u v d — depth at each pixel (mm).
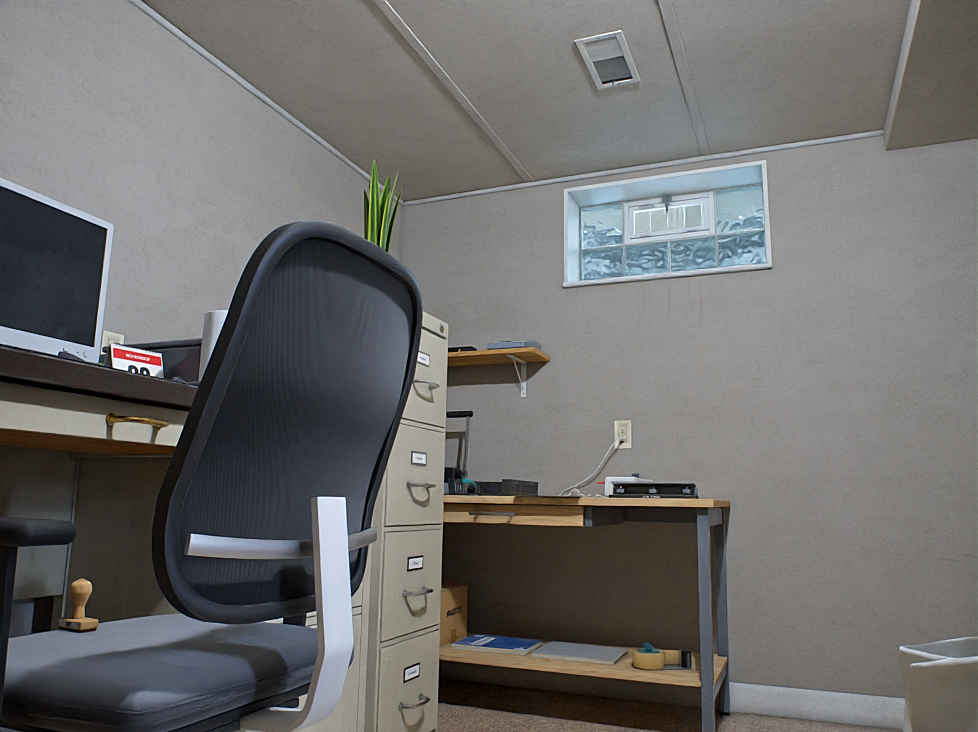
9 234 1465
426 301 3504
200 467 899
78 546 1772
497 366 3308
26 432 1169
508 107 2748
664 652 2485
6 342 1445
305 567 1069
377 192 2405
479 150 3090
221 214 2474
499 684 3049
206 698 916
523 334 3286
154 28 2239
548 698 2854
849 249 2828
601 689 2892
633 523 2965
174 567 863
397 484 2114
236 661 1001
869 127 2829
